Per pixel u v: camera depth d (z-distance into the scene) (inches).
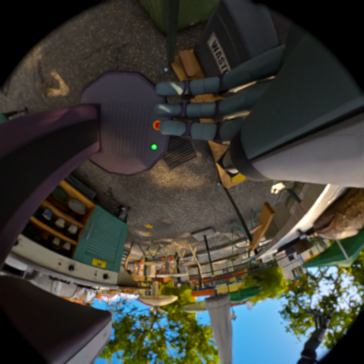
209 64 9.65
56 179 8.57
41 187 6.30
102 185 37.31
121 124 15.92
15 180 2.96
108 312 5.32
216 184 42.43
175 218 58.45
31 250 8.78
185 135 3.14
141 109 14.56
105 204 45.72
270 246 10.45
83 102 10.72
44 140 5.28
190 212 55.36
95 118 12.93
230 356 17.13
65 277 13.25
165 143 20.14
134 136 18.12
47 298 2.68
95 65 9.54
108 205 46.44
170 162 33.87
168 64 12.56
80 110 8.89
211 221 64.66
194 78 14.18
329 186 2.04
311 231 8.39
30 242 9.16
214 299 41.01
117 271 27.95
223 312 34.45
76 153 11.47
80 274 17.25
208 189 44.20
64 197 25.36
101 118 14.08
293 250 12.33
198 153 32.13
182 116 3.03
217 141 2.87
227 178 35.33
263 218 10.00
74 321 2.13
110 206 47.09
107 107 12.92
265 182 20.51
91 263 21.66
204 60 9.63
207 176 39.17
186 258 120.74
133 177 36.60
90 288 21.89
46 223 23.24
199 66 12.13
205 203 50.92
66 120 7.26
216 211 56.92
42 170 6.08
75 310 3.34
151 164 23.43
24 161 3.59
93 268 21.43
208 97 17.34
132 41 7.58
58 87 9.23
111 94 11.40
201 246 102.11
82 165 29.24
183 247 98.94
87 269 19.71
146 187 40.70
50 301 2.59
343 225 2.74
